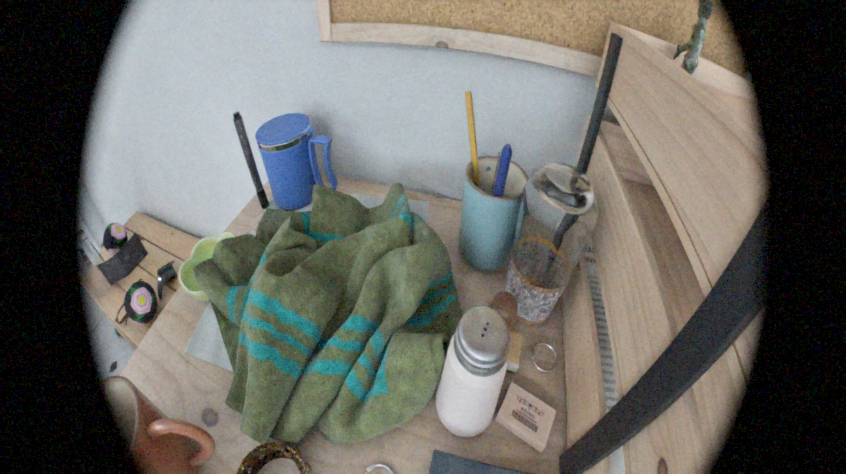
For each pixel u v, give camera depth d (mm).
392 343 246
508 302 247
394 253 291
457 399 207
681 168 134
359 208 409
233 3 387
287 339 244
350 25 357
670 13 244
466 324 191
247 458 194
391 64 391
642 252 169
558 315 324
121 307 564
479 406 203
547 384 270
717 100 104
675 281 222
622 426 143
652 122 170
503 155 272
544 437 226
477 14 318
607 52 248
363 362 241
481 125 404
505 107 381
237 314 273
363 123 454
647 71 178
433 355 225
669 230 269
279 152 374
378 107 432
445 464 208
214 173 629
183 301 315
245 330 252
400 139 452
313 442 231
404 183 495
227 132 544
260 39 414
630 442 138
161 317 295
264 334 232
